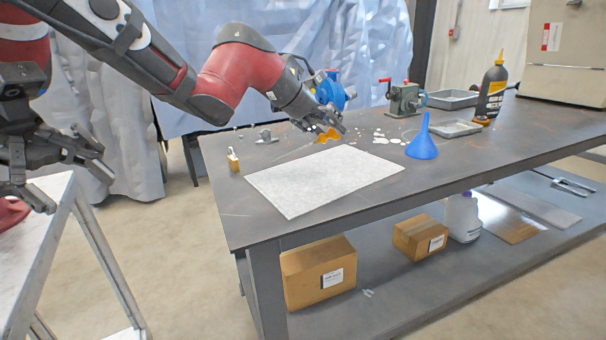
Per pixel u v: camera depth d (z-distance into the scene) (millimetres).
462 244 1388
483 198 1729
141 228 2060
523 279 1485
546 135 986
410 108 1251
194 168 2500
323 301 1139
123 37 356
